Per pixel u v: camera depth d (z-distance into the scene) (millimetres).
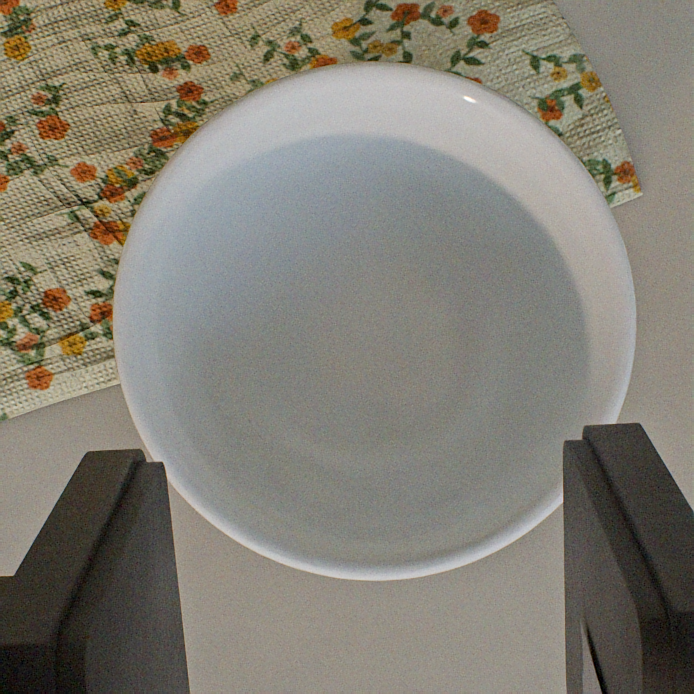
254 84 248
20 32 251
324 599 230
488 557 230
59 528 104
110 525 108
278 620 229
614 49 247
